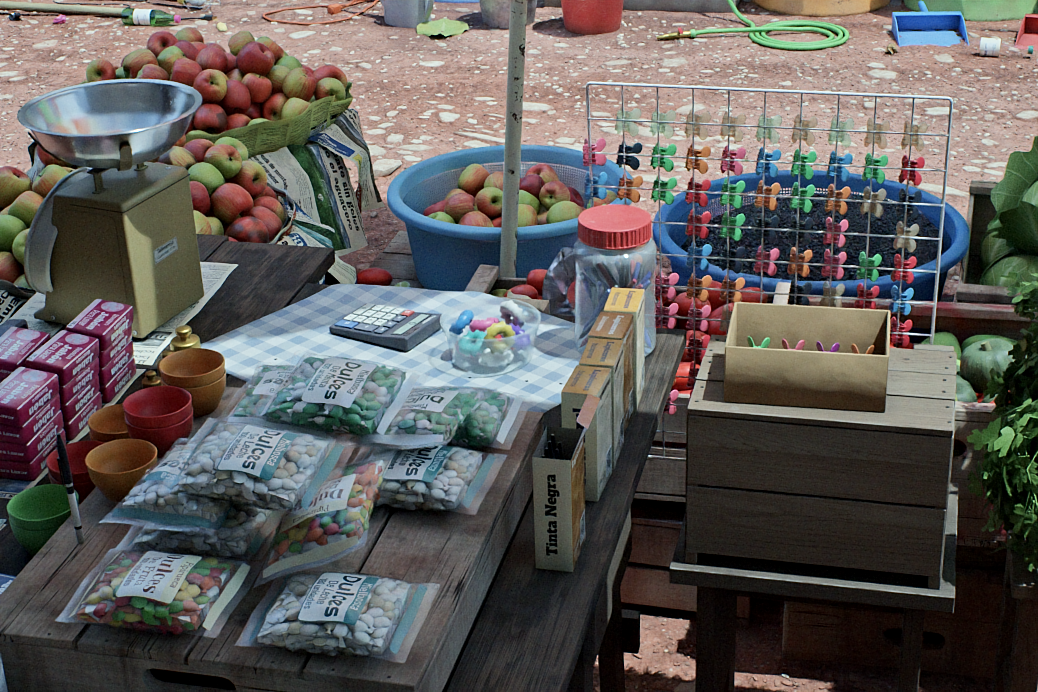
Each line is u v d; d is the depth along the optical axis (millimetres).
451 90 6033
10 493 2233
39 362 2312
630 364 2321
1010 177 3721
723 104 5802
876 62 6165
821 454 2384
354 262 4680
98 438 2247
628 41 6504
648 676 3000
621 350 2230
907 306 2556
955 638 2938
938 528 2391
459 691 1834
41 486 2119
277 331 2649
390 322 2617
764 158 2446
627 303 2343
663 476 3017
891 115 5648
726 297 2598
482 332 2509
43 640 1817
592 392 2113
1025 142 5373
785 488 2420
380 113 5826
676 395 2752
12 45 6701
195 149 3393
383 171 5250
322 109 3971
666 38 6491
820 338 2501
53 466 2193
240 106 3946
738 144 5425
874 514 2405
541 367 2512
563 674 1855
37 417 2251
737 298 2611
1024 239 3613
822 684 2965
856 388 2363
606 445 2185
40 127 2594
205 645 1794
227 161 3366
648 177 5175
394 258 4128
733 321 2456
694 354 2662
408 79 6145
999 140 5397
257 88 3990
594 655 2468
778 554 2469
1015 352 2601
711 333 3084
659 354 2540
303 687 1759
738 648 3067
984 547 2873
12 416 2210
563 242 3755
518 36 3460
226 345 2610
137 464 2099
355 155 4008
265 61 4019
